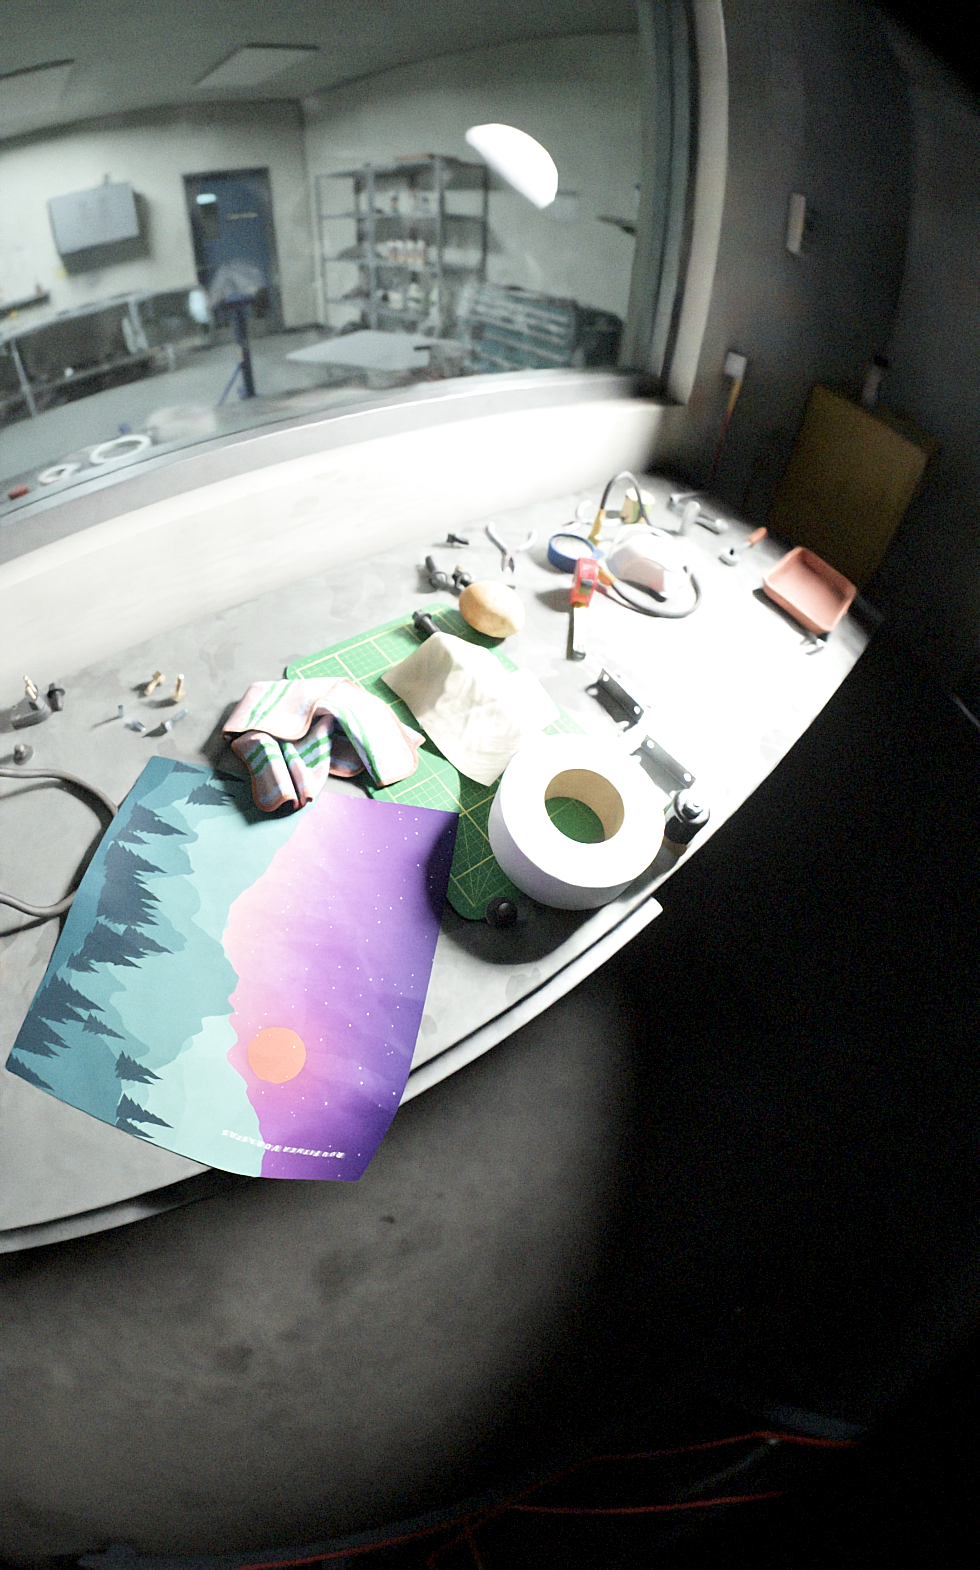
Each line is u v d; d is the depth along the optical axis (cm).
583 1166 86.9
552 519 83.7
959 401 97.0
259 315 291.3
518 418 77.4
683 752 52.4
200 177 389.9
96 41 133.2
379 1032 38.4
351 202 395.1
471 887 45.5
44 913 44.1
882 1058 79.0
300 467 67.1
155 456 63.4
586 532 81.0
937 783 130.0
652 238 68.4
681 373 85.5
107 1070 36.8
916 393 118.2
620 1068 100.6
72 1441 36.4
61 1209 28.7
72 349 462.2
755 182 49.5
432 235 345.4
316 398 128.2
